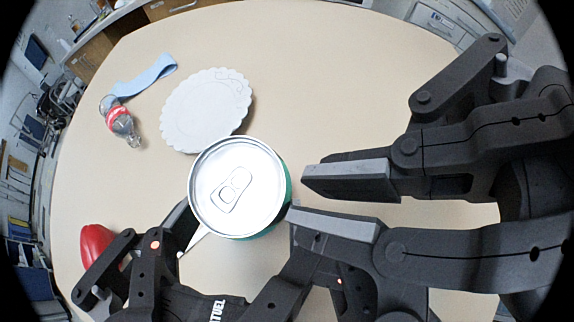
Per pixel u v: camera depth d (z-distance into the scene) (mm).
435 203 192
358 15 350
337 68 269
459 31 349
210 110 229
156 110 246
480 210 180
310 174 66
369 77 264
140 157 218
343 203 198
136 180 205
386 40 312
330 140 224
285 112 238
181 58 290
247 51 286
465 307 116
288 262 62
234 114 217
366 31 320
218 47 295
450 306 127
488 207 180
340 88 254
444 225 180
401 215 190
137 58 312
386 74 270
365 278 52
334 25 322
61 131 1225
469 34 329
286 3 364
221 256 177
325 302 157
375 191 51
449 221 181
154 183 205
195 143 202
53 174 972
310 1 372
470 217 179
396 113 240
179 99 231
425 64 292
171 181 206
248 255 178
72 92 870
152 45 326
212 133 210
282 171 94
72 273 120
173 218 82
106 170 210
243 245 182
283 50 285
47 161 1042
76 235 159
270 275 170
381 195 52
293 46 289
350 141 224
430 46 328
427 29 425
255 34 306
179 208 91
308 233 56
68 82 947
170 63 262
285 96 248
